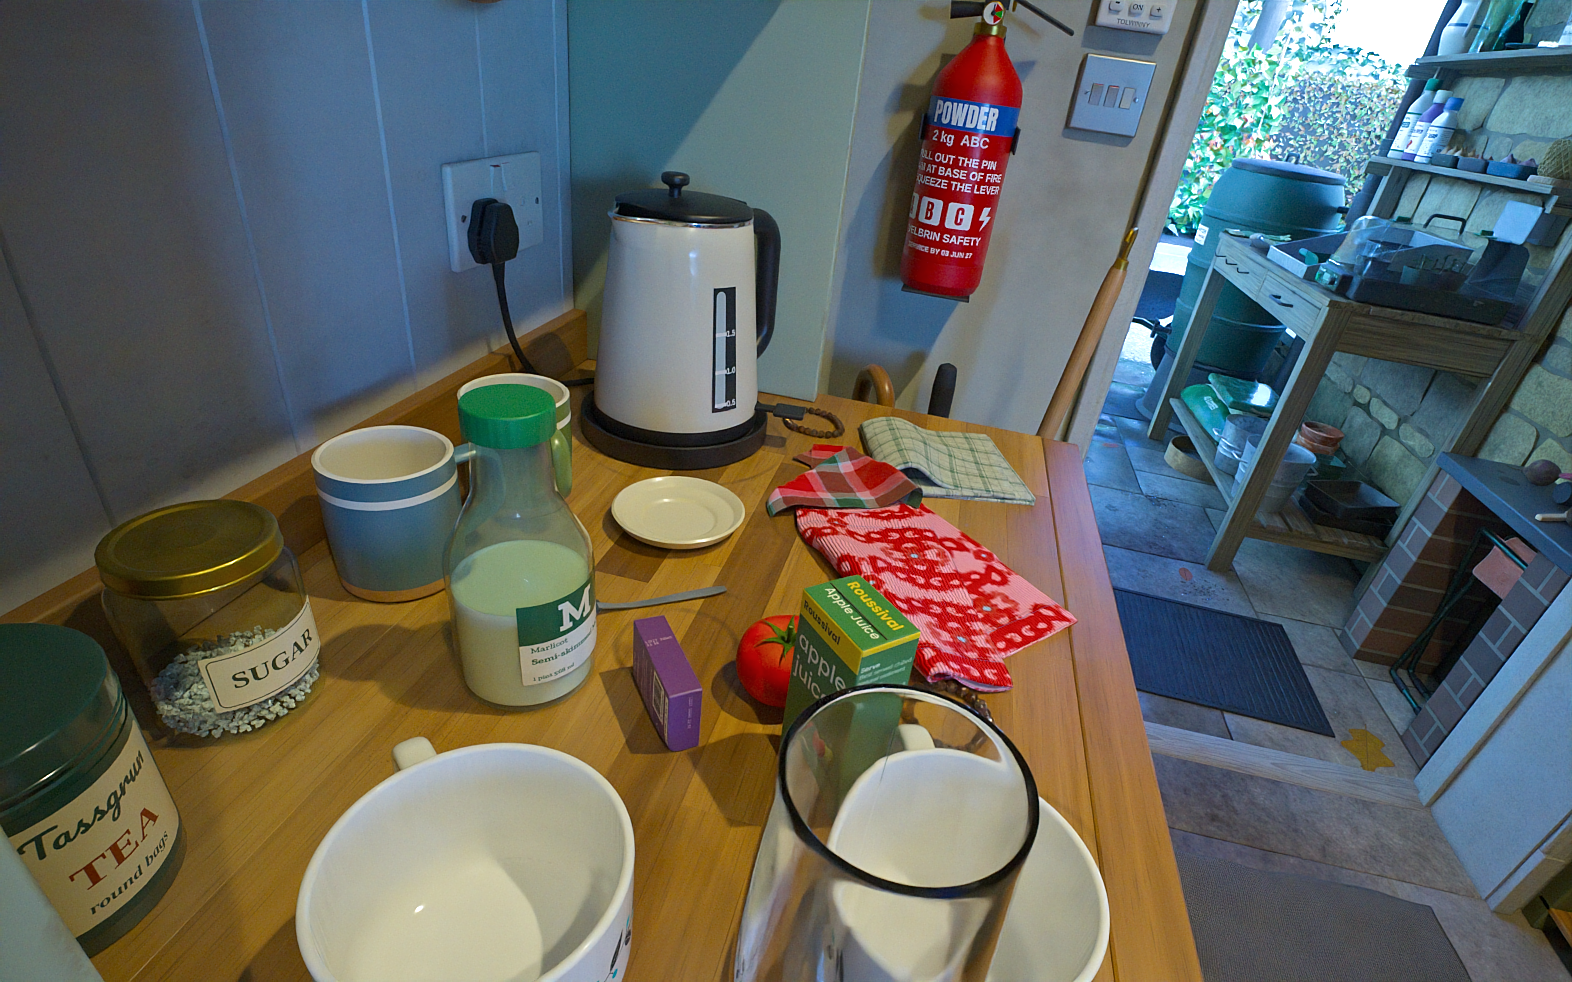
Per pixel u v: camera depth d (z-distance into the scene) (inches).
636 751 16.41
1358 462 105.60
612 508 23.51
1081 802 16.68
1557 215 76.74
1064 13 36.47
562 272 32.74
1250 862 58.28
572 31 28.99
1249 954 51.28
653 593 21.20
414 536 18.67
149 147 15.11
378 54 20.28
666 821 15.01
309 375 20.39
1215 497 114.82
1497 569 70.68
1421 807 65.01
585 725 16.85
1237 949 51.52
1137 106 37.41
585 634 16.93
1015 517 27.55
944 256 38.63
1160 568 94.84
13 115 12.79
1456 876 59.33
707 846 14.65
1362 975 50.88
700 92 29.15
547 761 12.40
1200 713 72.47
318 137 19.01
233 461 18.63
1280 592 93.39
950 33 37.80
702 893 13.80
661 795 15.52
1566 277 73.37
